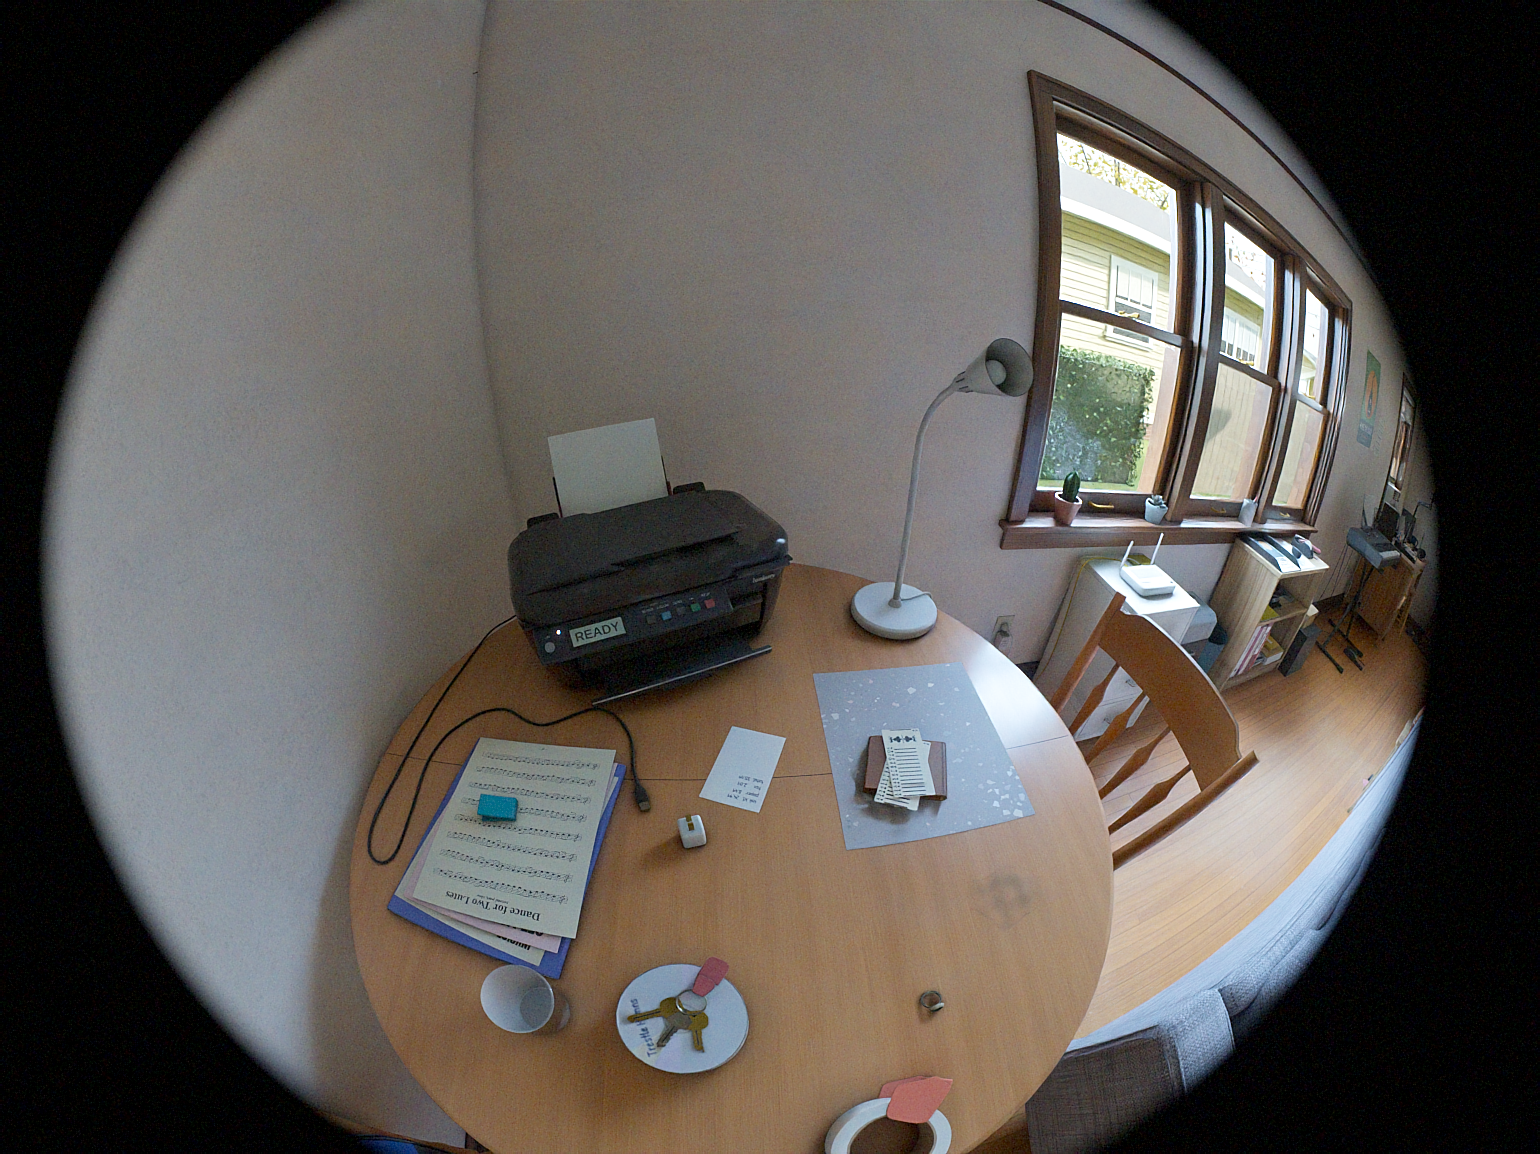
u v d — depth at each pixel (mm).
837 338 1046
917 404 1128
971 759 599
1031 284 950
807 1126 212
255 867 286
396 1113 228
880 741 629
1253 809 879
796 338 1047
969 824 510
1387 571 1094
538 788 561
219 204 195
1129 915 785
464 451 966
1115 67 510
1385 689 877
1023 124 710
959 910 411
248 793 321
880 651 815
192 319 230
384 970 305
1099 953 311
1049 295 945
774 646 839
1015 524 1260
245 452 368
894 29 595
